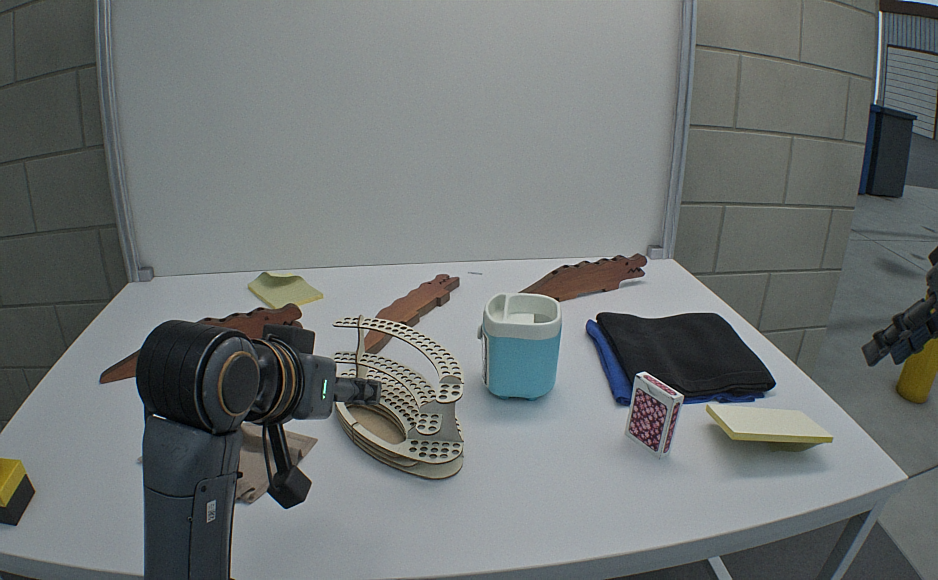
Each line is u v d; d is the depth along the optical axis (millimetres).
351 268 1255
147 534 317
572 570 539
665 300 1104
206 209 1171
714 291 1525
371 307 1073
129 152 1093
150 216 1159
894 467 608
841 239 1508
